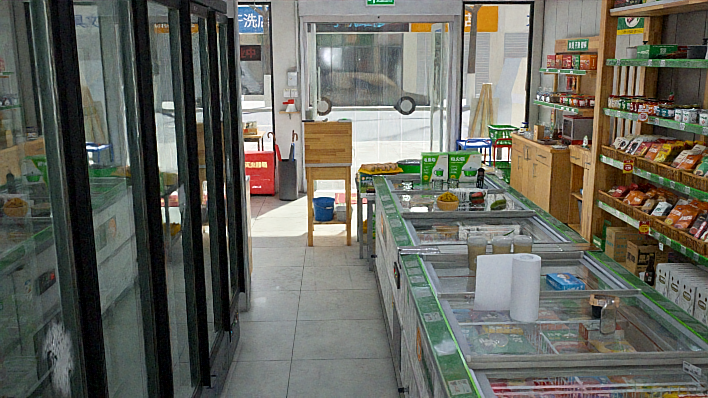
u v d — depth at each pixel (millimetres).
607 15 5379
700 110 4309
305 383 3641
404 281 3270
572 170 6568
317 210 6305
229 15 4260
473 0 8369
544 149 6768
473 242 2964
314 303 4823
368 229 5745
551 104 7320
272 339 4211
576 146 6409
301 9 8019
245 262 4603
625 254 5327
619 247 5312
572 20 7452
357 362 3888
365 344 4131
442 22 8425
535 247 3251
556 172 6646
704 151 4442
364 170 5363
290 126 8608
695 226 4283
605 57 5448
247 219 5043
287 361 3905
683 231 4354
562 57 7309
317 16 8270
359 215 5795
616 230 5337
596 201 5693
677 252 5245
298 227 6982
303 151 8607
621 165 5188
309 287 5160
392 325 3950
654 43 5444
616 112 5270
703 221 4237
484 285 2409
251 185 8498
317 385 3618
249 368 3820
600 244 5599
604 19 5402
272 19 8321
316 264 5732
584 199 6191
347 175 6152
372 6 8044
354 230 6850
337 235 6661
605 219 5890
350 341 4175
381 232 4747
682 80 5137
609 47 5433
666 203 4827
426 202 4009
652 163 4768
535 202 7157
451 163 5083
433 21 8350
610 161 5392
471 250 2979
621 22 6184
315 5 8015
